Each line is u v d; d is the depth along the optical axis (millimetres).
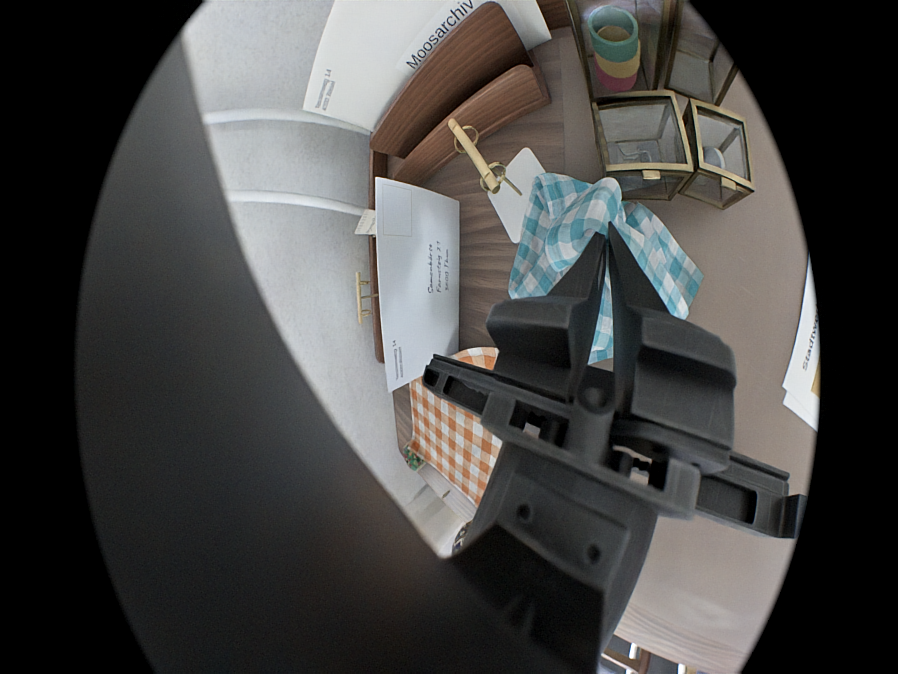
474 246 205
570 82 75
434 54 79
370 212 171
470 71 97
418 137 178
